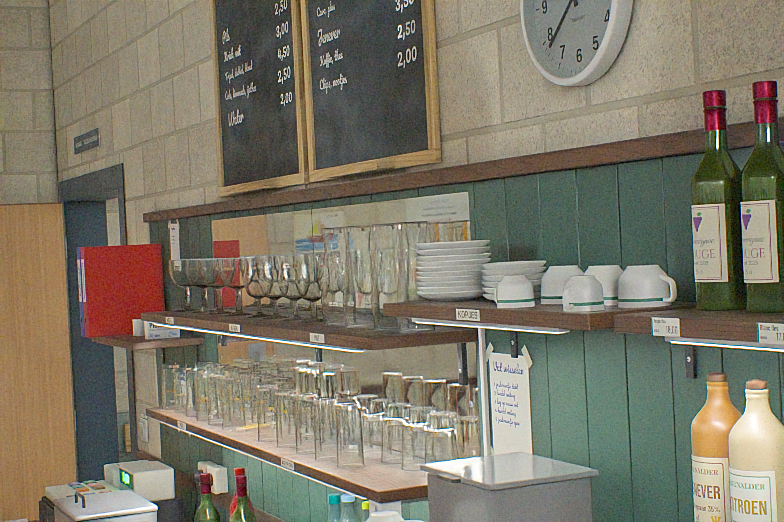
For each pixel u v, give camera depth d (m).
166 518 4.474
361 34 3.168
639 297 1.994
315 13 3.418
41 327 6.270
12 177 6.408
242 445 3.337
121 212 5.364
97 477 6.417
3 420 6.202
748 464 1.702
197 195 4.446
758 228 1.728
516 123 2.568
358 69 3.193
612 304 2.092
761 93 1.741
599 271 2.105
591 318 1.910
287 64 3.614
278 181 3.697
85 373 6.397
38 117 6.462
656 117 2.165
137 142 5.113
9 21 6.408
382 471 2.820
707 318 1.687
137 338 4.486
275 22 3.681
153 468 4.513
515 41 2.553
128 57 5.169
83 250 4.666
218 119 4.148
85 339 6.398
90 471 6.403
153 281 4.766
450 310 2.290
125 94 5.238
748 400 1.728
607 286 2.093
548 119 2.464
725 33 2.002
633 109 2.222
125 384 6.632
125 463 4.745
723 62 2.010
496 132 2.635
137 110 5.088
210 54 4.246
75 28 5.985
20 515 6.228
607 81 2.286
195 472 4.334
